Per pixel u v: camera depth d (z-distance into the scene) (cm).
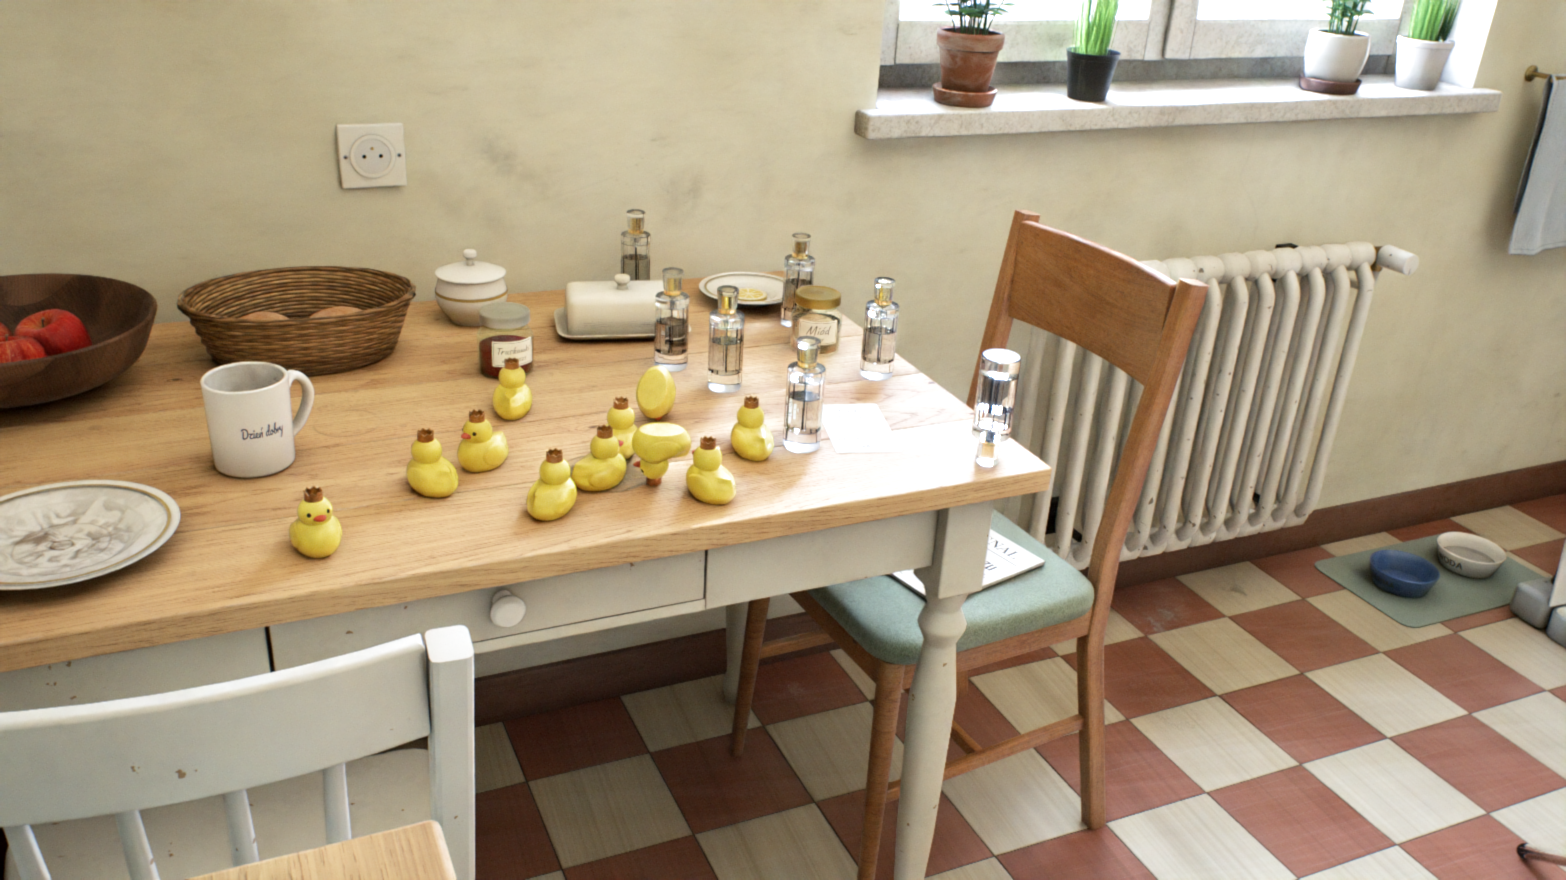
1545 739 227.6
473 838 93.8
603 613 132.1
